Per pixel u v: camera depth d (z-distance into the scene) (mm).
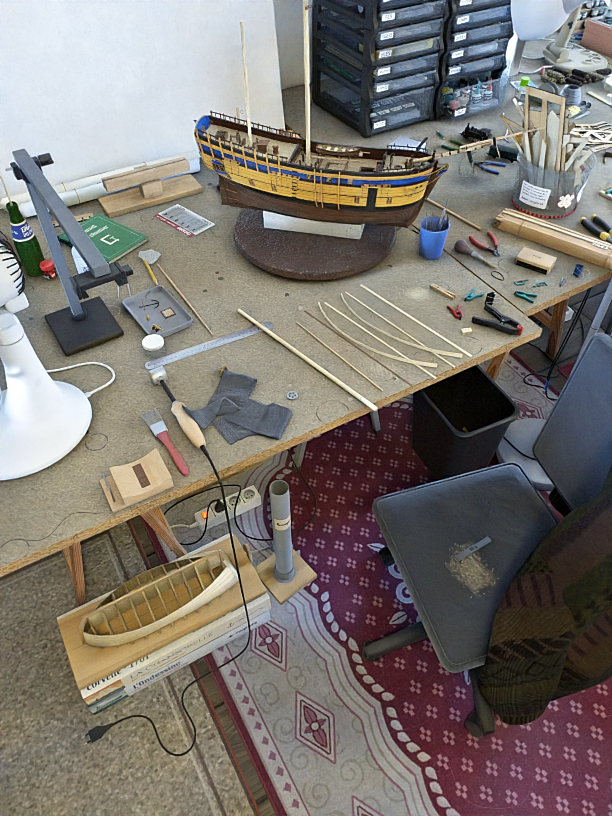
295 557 1930
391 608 1836
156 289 1587
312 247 1672
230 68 2010
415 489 1587
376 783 1536
